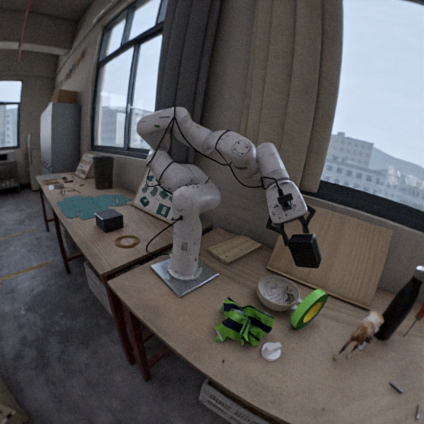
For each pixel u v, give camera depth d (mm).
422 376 202
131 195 1462
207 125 1007
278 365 340
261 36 564
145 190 1215
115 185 1721
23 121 3107
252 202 949
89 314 1135
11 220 2076
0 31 1079
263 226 939
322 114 551
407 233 531
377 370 279
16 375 506
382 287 619
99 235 792
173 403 699
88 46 1845
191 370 909
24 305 977
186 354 356
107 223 818
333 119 563
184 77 832
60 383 608
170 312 469
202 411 675
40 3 1222
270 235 925
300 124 567
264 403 255
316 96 531
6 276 1143
